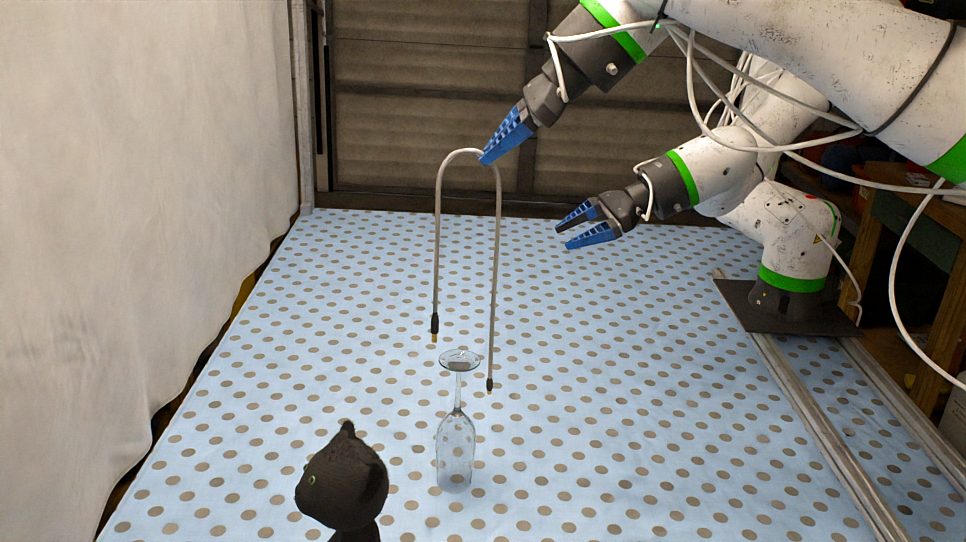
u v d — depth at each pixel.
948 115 0.671
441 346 1.506
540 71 4.399
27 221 0.845
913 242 2.506
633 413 1.332
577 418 1.309
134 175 1.108
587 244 1.265
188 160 1.302
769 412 1.357
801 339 1.612
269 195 1.891
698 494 1.148
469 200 4.713
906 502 1.156
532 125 0.916
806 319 1.606
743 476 1.192
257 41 1.713
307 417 1.271
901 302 3.114
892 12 0.691
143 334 1.193
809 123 1.410
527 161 4.627
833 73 0.710
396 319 1.598
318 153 4.571
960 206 2.320
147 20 1.134
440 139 4.610
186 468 1.140
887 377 1.430
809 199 1.559
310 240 1.959
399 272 1.811
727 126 1.268
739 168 1.250
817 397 1.410
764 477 1.192
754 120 1.398
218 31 1.460
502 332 1.571
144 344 1.199
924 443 1.276
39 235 0.873
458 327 1.580
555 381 1.412
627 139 4.593
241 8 1.551
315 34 4.280
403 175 4.707
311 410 1.289
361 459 0.810
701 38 4.340
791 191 1.599
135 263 1.144
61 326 0.929
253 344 1.475
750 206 1.633
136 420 1.127
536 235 2.074
